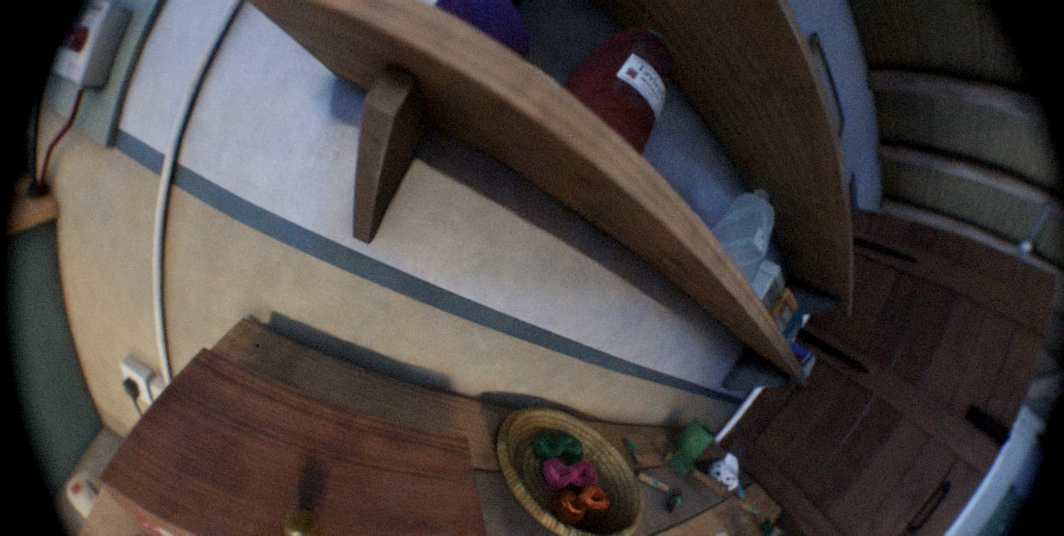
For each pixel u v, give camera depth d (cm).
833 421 65.0
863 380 59.8
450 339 43.3
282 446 14.3
